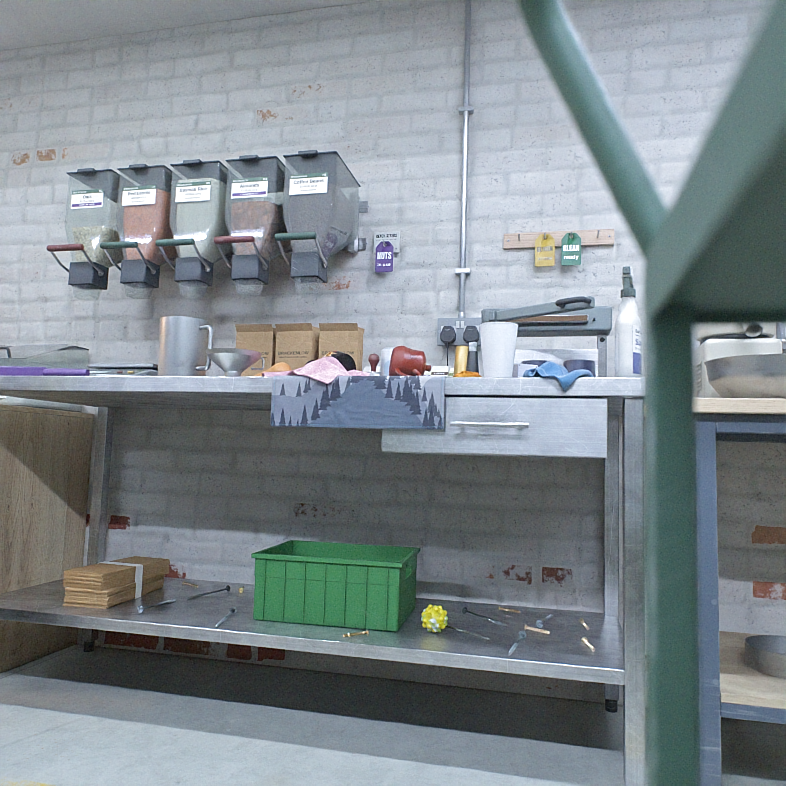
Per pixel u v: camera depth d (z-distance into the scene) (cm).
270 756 153.2
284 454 225.7
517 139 218.0
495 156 219.2
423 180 224.6
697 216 25.4
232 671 211.5
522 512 205.8
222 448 231.8
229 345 234.6
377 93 231.6
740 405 136.9
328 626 167.8
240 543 226.1
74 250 206.9
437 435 150.1
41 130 263.4
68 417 230.5
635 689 138.3
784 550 188.5
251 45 245.1
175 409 236.8
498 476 208.4
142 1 239.3
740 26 205.4
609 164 39.4
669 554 36.2
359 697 192.3
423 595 209.7
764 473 190.9
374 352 222.1
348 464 220.0
